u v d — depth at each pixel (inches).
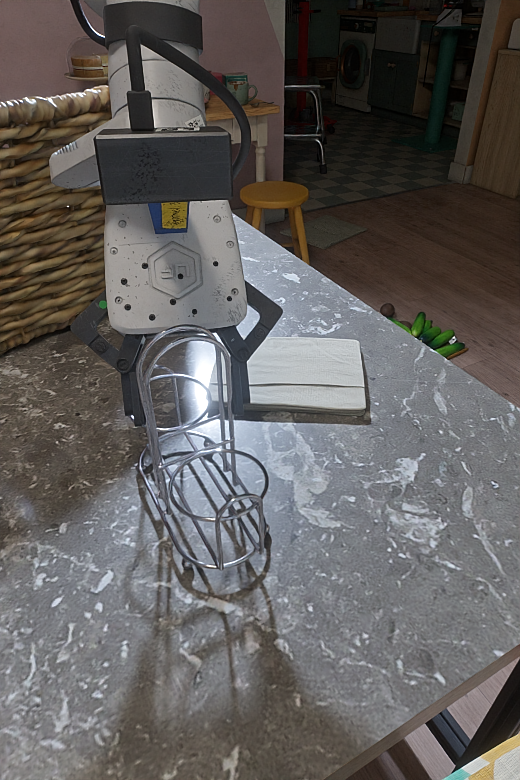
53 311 26.04
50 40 87.12
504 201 135.59
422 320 83.75
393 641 14.16
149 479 18.86
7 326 24.47
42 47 87.12
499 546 16.50
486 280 100.23
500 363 78.59
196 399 22.44
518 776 8.23
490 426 20.92
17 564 16.15
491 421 21.15
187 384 23.29
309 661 13.77
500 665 14.41
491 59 129.81
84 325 15.32
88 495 18.30
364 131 199.64
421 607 14.92
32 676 13.53
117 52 14.72
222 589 15.42
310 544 16.62
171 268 14.81
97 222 25.98
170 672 13.58
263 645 14.11
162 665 13.72
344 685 13.29
